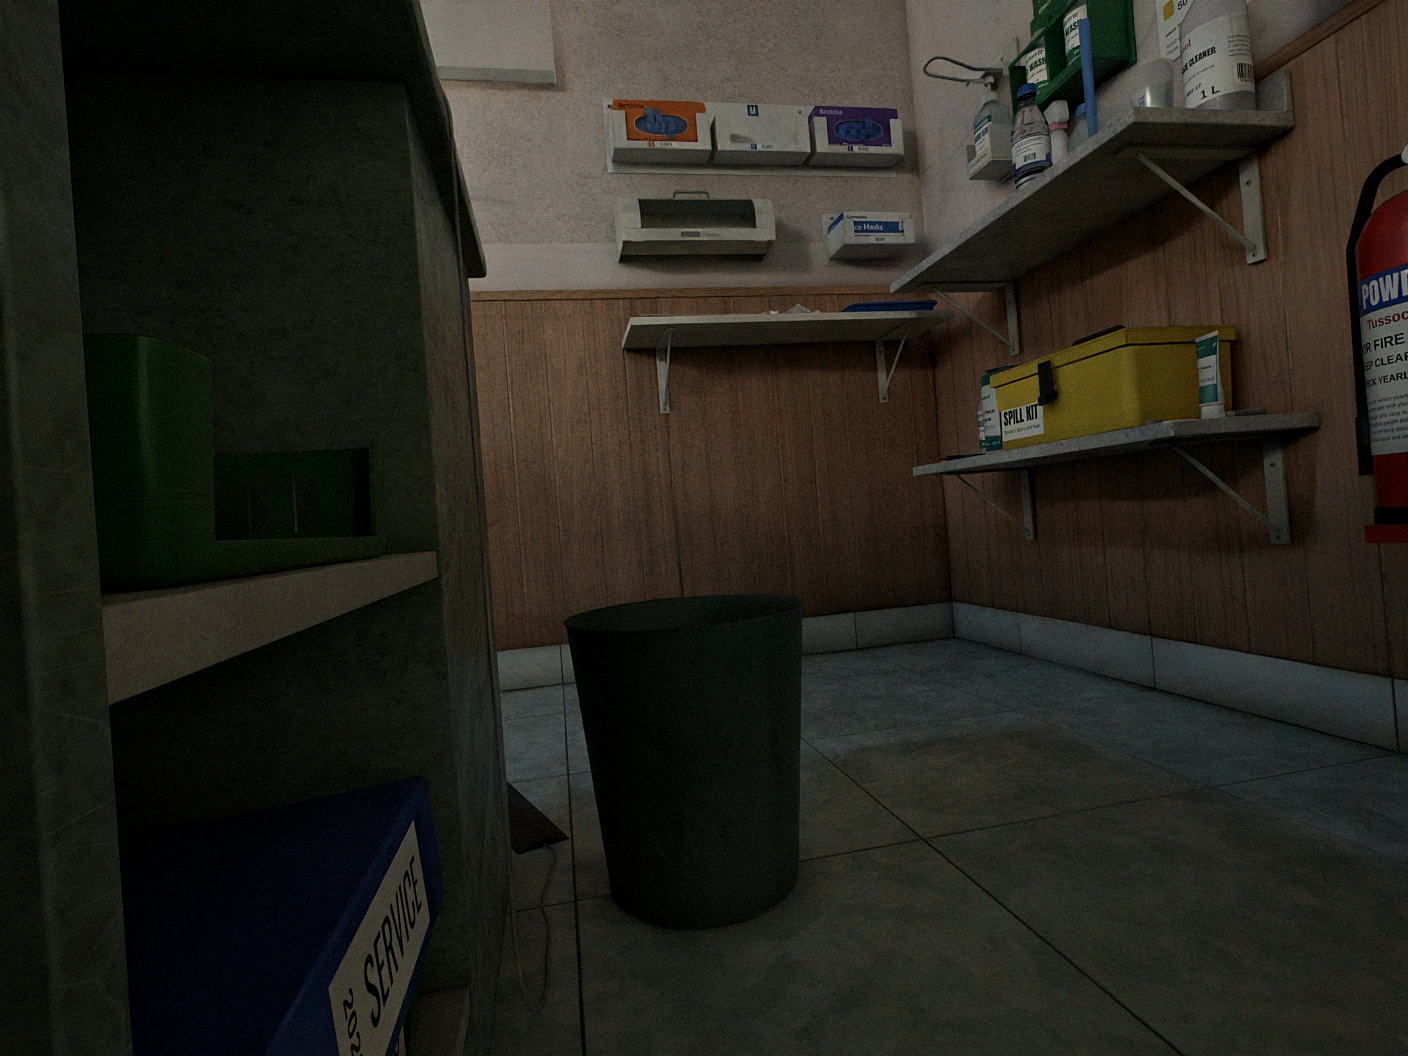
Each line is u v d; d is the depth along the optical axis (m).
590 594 1.847
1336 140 0.987
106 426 0.181
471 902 0.512
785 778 0.716
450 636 0.508
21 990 0.106
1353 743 1.013
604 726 0.701
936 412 2.046
